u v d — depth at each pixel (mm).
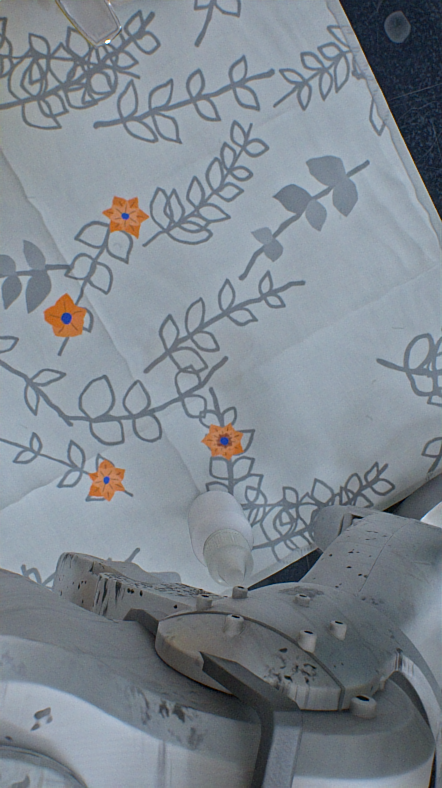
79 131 284
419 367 312
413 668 128
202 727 87
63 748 79
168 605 180
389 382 311
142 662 101
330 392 309
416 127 299
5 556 304
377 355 309
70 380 297
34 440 299
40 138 283
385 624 134
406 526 197
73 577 217
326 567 171
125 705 83
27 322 292
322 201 298
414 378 312
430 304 309
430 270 307
